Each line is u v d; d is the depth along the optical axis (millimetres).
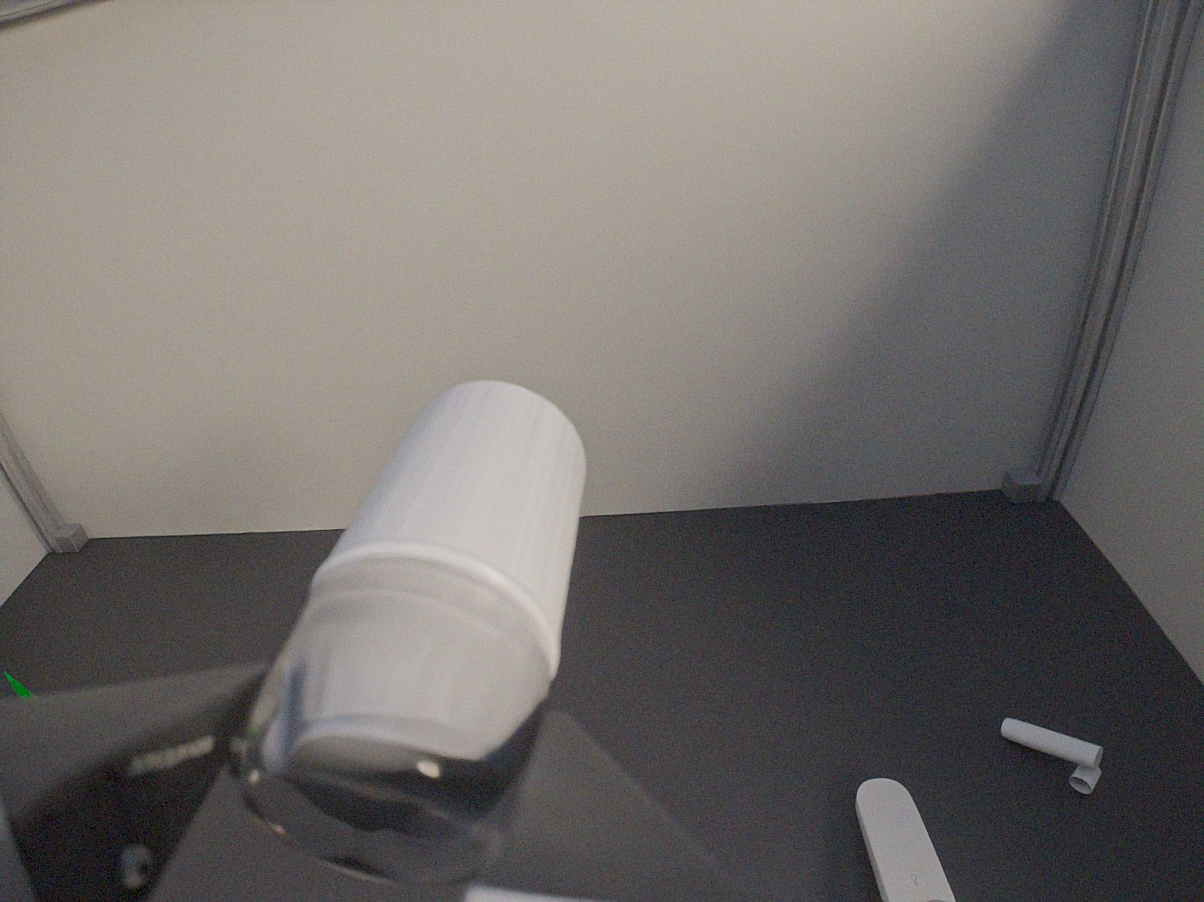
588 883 58
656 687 483
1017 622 493
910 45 413
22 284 512
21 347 551
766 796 400
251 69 423
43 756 59
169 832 77
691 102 444
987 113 437
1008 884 324
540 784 80
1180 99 387
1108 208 461
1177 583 444
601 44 422
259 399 589
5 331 540
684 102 445
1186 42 367
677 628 531
